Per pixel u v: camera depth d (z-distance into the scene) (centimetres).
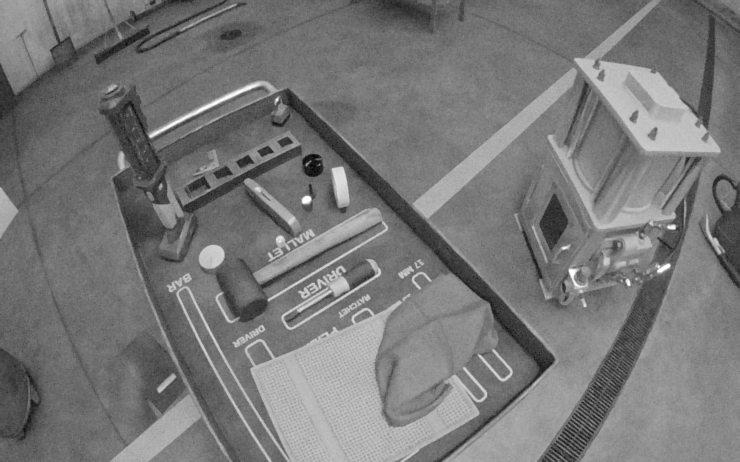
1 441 106.2
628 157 99.7
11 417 98.7
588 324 152.5
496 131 217.6
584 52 285.9
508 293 161.4
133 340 145.3
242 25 295.9
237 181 79.2
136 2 332.2
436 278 68.9
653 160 103.1
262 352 61.3
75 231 176.4
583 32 311.4
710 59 339.7
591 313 155.4
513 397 57.3
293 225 72.1
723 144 233.3
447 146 209.1
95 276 161.8
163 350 144.0
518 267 168.4
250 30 289.1
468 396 57.3
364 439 53.7
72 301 153.4
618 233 128.9
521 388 58.1
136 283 160.8
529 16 318.5
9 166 210.3
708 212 189.9
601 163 118.4
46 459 108.3
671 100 96.5
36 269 162.0
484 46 274.9
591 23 328.8
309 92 235.4
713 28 441.3
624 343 146.8
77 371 134.6
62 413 122.4
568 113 128.2
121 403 129.3
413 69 251.2
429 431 54.4
